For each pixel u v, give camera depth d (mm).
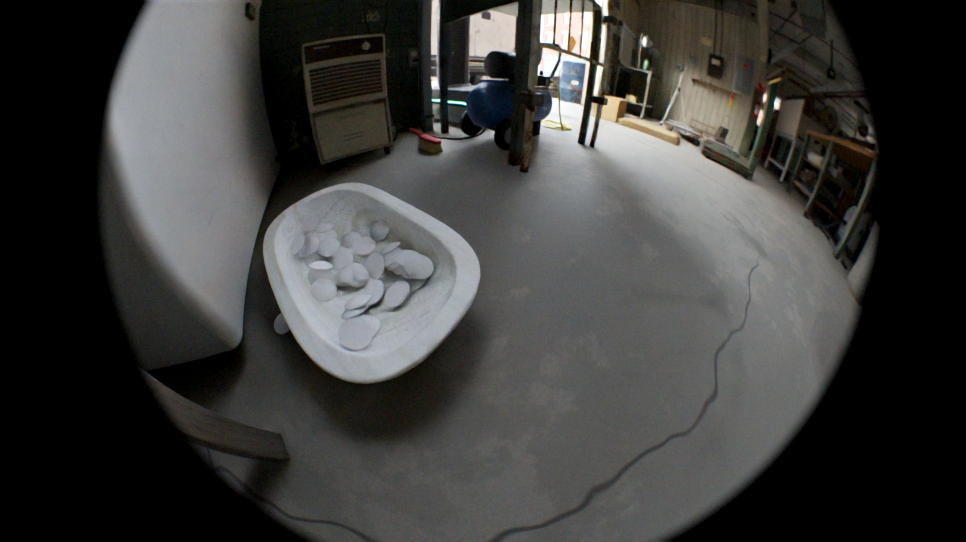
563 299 356
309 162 864
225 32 172
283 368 171
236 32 227
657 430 119
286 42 583
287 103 731
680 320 275
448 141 1094
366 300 276
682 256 422
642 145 1319
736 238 450
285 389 143
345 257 363
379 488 68
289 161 850
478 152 966
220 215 212
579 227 537
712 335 220
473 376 239
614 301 342
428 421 173
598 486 72
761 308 207
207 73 149
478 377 238
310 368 193
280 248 310
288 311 192
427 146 966
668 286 351
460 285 277
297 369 182
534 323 317
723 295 289
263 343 189
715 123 2293
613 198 668
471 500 75
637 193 705
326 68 580
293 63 663
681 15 1970
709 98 2239
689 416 113
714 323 240
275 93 663
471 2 706
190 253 103
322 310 255
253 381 121
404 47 1007
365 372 158
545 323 316
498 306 346
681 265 396
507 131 937
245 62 333
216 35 138
